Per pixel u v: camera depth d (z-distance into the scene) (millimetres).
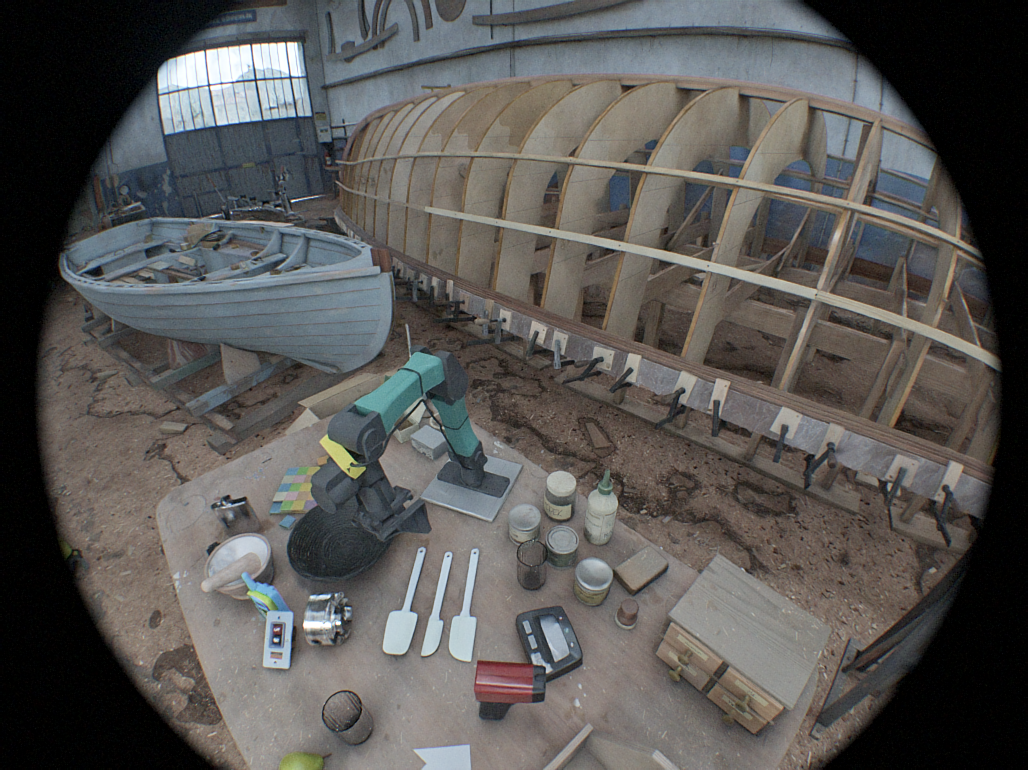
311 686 719
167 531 1000
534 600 880
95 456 2316
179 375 2715
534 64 5862
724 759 611
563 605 869
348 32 8631
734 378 1713
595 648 791
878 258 3936
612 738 553
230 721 646
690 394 1783
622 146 2327
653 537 1907
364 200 4259
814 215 3411
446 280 2866
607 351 1994
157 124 7910
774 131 1730
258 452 1271
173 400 2693
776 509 2022
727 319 2558
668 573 928
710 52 4229
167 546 961
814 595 1607
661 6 4328
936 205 1870
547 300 2343
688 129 1979
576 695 718
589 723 677
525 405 2780
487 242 2966
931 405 2725
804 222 2976
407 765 618
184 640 1443
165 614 1524
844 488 2059
